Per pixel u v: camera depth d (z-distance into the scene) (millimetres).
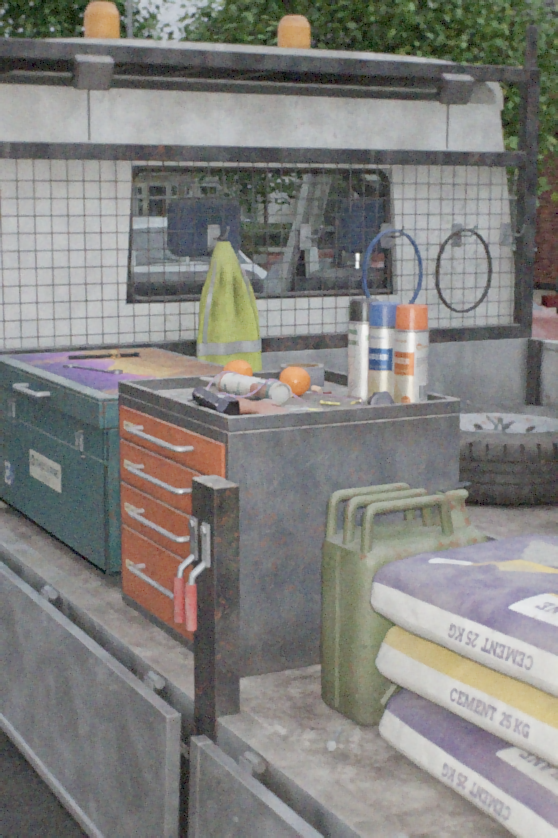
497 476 3899
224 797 2202
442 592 1964
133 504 2894
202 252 4306
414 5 13583
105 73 3817
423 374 2664
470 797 1945
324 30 13948
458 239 4539
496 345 4663
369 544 2247
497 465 3894
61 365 3588
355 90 4467
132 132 4026
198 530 2337
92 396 3057
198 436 2557
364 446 2581
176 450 2572
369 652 2268
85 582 3164
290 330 4368
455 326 4611
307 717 2343
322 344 4346
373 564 2245
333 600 2328
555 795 1806
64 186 3955
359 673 2280
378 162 4342
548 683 1750
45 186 3929
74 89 3926
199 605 2362
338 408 2546
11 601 3278
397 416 2605
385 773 2114
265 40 13418
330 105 4315
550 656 1755
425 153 4418
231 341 4074
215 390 2970
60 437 3326
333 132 4334
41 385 3395
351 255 6004
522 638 1807
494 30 13727
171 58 3971
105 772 2716
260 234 24293
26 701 3197
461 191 4591
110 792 2694
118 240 4055
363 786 2067
